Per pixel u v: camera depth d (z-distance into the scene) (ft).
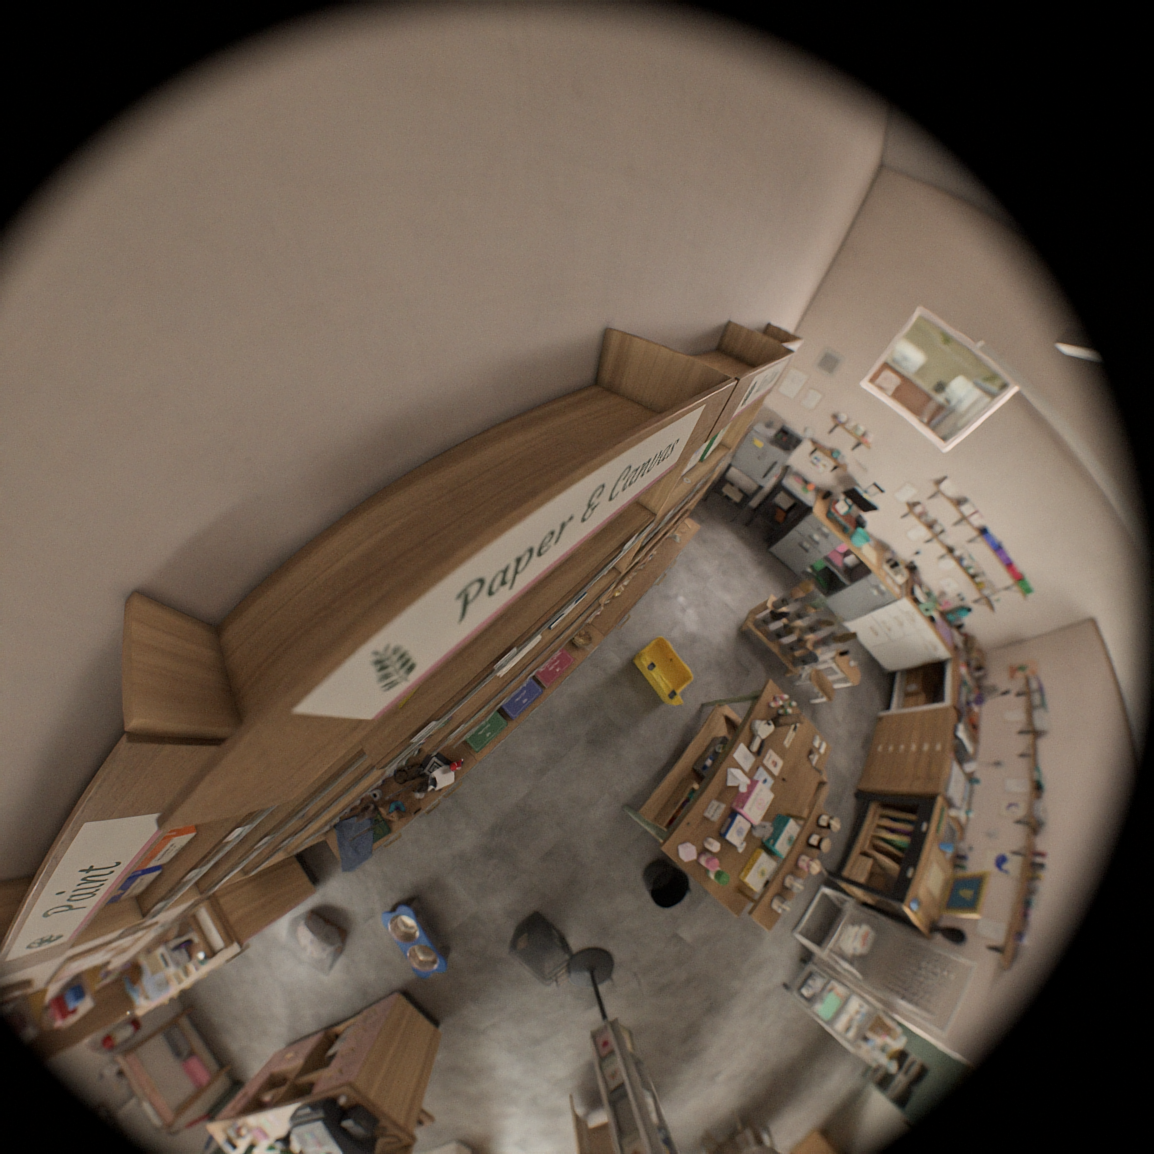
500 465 1.316
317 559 1.131
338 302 0.558
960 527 3.299
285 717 0.490
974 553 3.135
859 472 5.455
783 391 5.926
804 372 5.005
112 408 0.301
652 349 1.256
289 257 0.365
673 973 3.967
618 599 5.108
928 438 3.111
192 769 0.657
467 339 0.961
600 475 0.778
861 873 3.505
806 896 4.225
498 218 0.558
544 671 4.471
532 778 6.379
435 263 0.617
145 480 0.486
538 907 5.065
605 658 7.518
